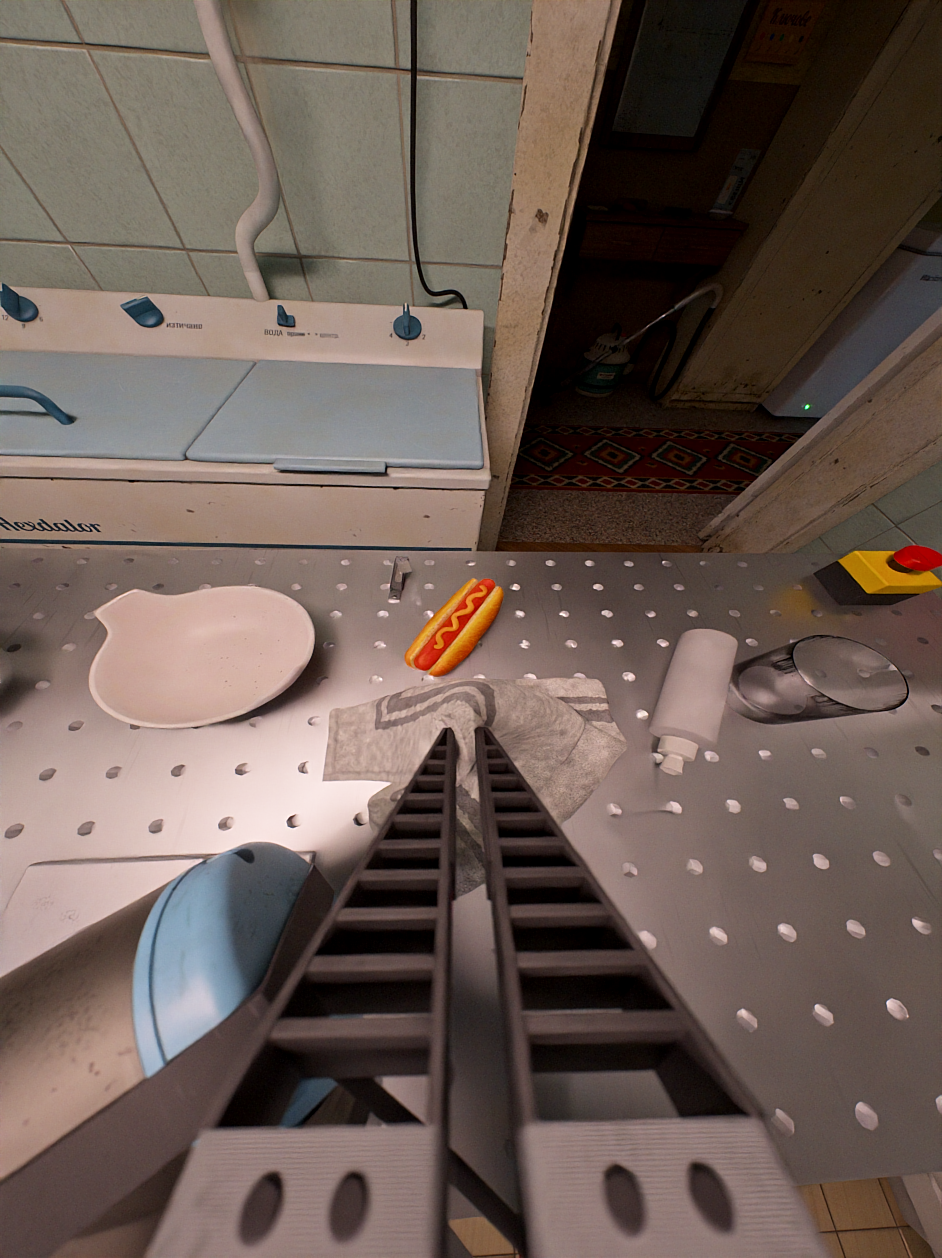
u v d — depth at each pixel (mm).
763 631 403
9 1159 71
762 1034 222
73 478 398
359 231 470
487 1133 195
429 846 88
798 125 1365
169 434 406
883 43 1098
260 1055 53
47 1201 68
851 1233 562
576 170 426
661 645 400
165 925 99
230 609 362
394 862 91
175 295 508
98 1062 79
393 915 72
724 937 249
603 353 1967
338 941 73
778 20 1242
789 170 1398
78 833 267
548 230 466
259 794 286
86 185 431
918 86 1160
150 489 416
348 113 386
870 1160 196
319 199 443
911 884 270
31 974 99
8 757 294
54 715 315
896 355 844
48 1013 87
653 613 414
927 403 784
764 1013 227
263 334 519
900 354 838
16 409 423
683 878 266
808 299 1685
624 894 259
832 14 1239
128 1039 81
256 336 519
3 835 264
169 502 436
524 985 67
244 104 333
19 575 404
